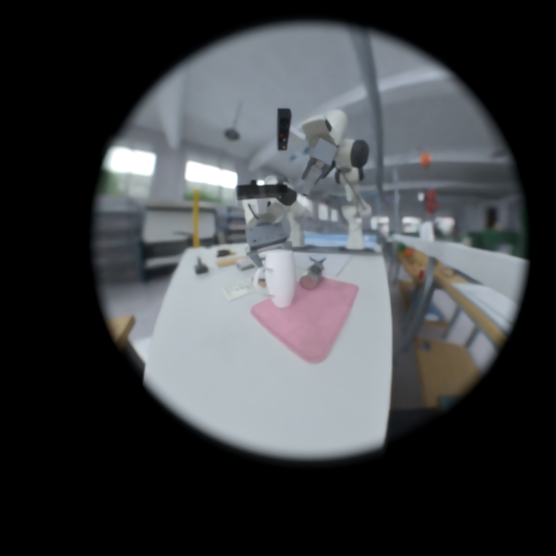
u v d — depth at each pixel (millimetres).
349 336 154
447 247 275
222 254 676
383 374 80
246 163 3524
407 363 450
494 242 1892
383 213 10944
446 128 1195
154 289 994
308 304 251
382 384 68
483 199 2969
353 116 1786
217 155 2608
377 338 139
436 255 352
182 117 1081
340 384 79
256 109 1551
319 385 79
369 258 688
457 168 2272
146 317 517
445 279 348
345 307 234
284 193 249
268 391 68
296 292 307
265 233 283
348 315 209
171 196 1772
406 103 1107
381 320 179
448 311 767
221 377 70
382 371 84
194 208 1028
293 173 4962
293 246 984
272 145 2561
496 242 1803
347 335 157
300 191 6506
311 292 308
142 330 376
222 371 78
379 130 1403
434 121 1199
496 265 82
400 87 724
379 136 1547
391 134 2068
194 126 1441
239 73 737
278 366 103
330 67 794
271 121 1961
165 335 88
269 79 960
